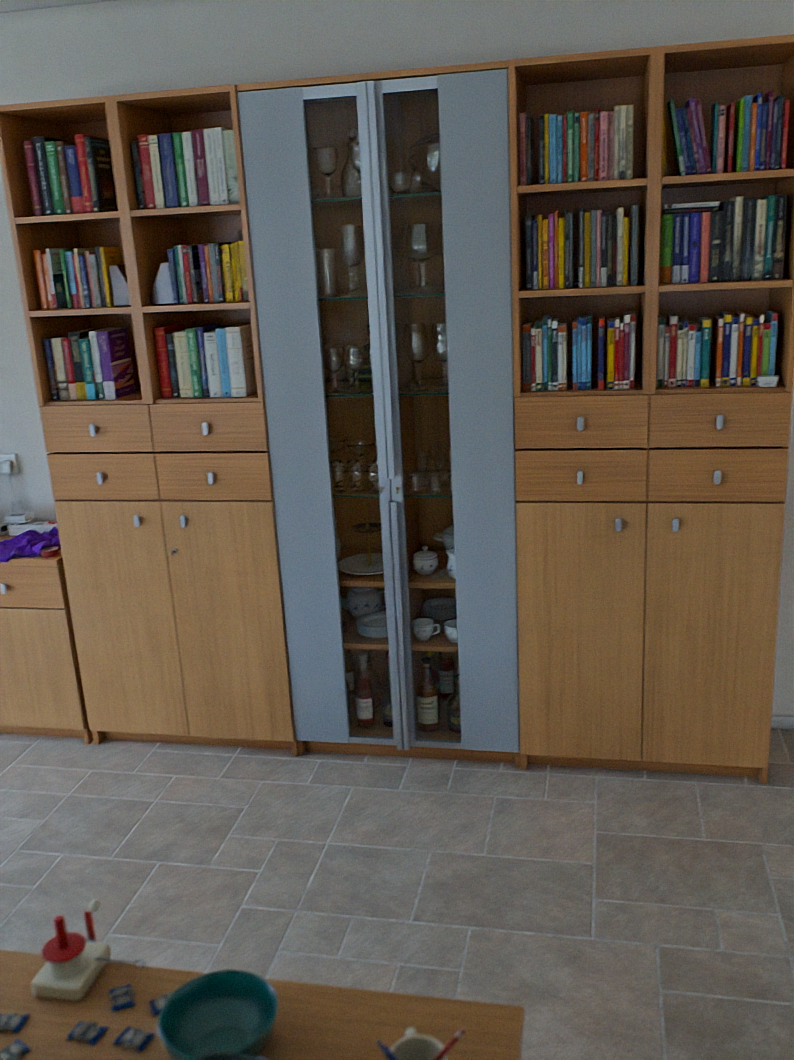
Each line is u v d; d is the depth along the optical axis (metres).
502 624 3.289
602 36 3.093
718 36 3.030
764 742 3.218
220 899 2.847
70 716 3.744
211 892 2.880
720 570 3.080
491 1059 1.474
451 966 2.538
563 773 3.411
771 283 2.811
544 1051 2.260
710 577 3.093
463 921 2.702
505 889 2.824
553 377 3.062
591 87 3.122
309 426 3.221
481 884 2.851
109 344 3.337
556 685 3.306
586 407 3.016
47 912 2.830
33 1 3.311
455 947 2.605
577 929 2.648
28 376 3.836
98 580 3.543
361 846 3.062
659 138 2.758
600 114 2.812
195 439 3.306
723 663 3.167
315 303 3.097
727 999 2.382
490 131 2.847
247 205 3.058
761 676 3.154
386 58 3.238
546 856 2.964
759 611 3.094
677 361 2.992
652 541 3.097
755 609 3.094
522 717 3.366
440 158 2.897
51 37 3.436
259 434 3.255
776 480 2.966
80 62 3.441
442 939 2.637
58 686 3.714
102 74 3.438
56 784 3.514
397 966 2.549
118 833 3.197
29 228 3.293
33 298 3.320
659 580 3.129
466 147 2.873
